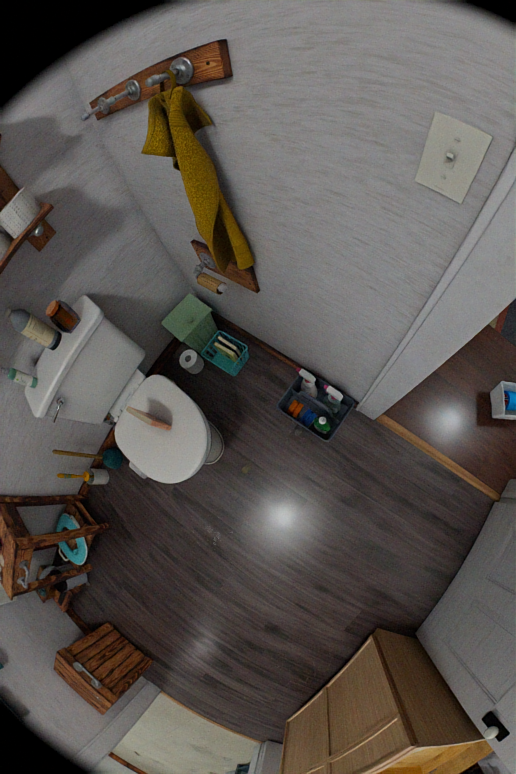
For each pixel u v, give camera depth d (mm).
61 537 786
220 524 1238
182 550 1199
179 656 1015
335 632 1094
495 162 159
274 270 676
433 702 492
